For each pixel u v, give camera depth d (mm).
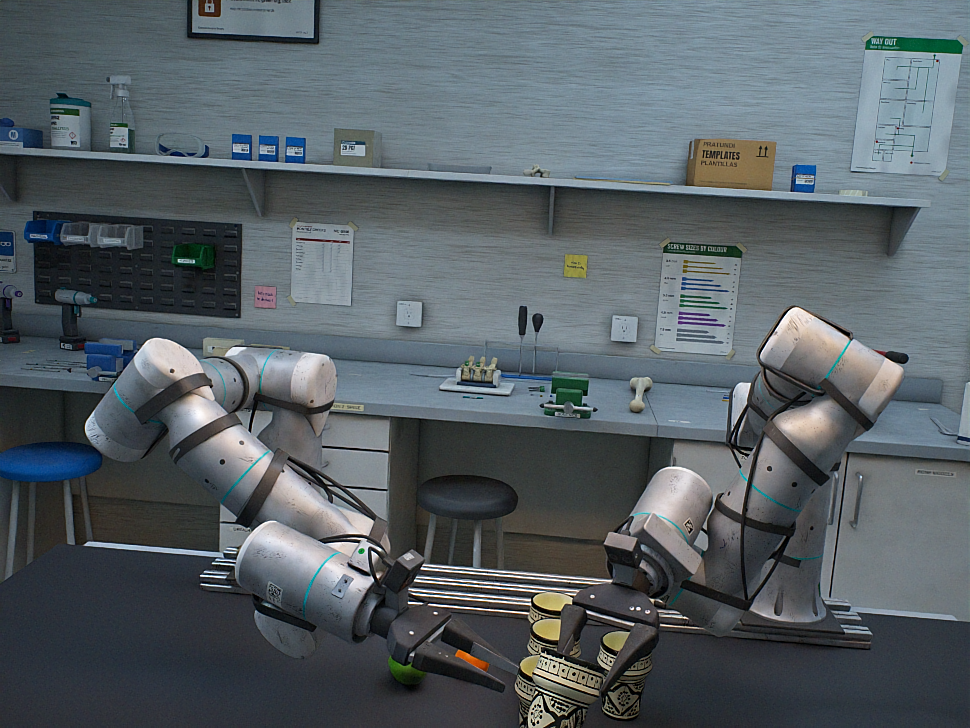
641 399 2764
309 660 1536
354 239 3228
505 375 3122
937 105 2992
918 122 3005
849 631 1697
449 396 2775
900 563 2596
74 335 3153
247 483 1331
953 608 2604
